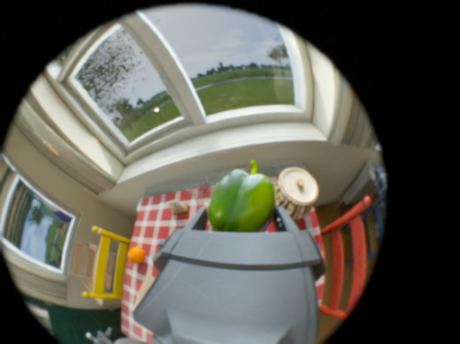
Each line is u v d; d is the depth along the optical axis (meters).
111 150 0.660
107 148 0.641
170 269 0.052
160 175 0.654
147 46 0.154
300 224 0.262
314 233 0.222
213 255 0.053
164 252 0.061
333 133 0.157
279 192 0.256
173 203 0.439
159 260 0.065
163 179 0.685
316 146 0.301
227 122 0.473
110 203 1.118
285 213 0.086
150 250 0.447
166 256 0.060
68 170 0.469
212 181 0.533
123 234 1.337
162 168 0.560
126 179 0.661
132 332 0.240
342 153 0.227
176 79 0.311
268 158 0.455
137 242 0.495
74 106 0.298
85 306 0.505
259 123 0.434
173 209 0.481
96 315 0.552
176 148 0.579
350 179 0.308
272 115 0.377
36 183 0.372
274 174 0.414
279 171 0.409
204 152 0.464
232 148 0.418
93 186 0.663
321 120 0.218
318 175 0.439
